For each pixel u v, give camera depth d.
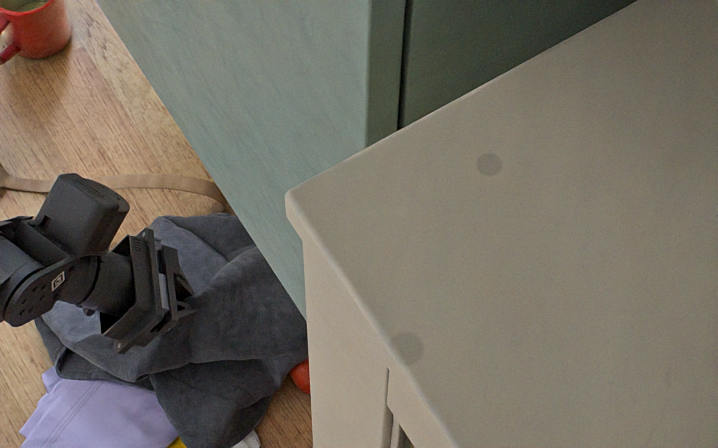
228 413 1.555
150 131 1.749
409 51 0.665
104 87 1.772
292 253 0.987
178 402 1.568
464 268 0.554
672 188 0.568
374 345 0.557
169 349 1.555
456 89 0.720
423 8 0.639
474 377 0.537
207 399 1.566
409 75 0.682
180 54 0.987
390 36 0.646
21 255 1.372
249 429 1.587
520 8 0.689
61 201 1.408
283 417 1.608
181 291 1.537
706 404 0.534
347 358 0.643
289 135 0.839
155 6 0.982
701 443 0.528
